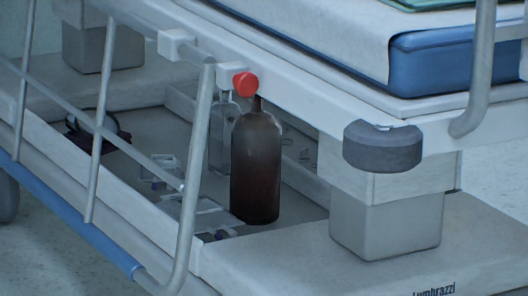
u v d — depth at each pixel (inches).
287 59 82.73
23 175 107.31
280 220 110.69
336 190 99.32
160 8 92.27
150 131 127.03
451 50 75.40
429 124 75.22
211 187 116.11
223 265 97.77
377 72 75.94
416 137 73.31
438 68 75.36
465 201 108.10
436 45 74.85
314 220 110.87
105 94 97.07
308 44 81.04
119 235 108.87
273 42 84.09
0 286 123.76
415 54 74.43
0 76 130.88
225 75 83.29
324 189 112.14
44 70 132.74
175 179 89.59
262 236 101.47
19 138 108.82
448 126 75.87
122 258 95.02
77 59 131.88
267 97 82.83
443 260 98.80
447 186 98.14
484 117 76.85
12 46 161.41
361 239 97.71
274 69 81.86
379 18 76.73
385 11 78.18
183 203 88.20
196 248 100.63
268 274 96.10
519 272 100.31
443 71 75.58
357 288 94.61
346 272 96.70
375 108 76.26
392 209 97.26
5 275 125.67
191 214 88.26
